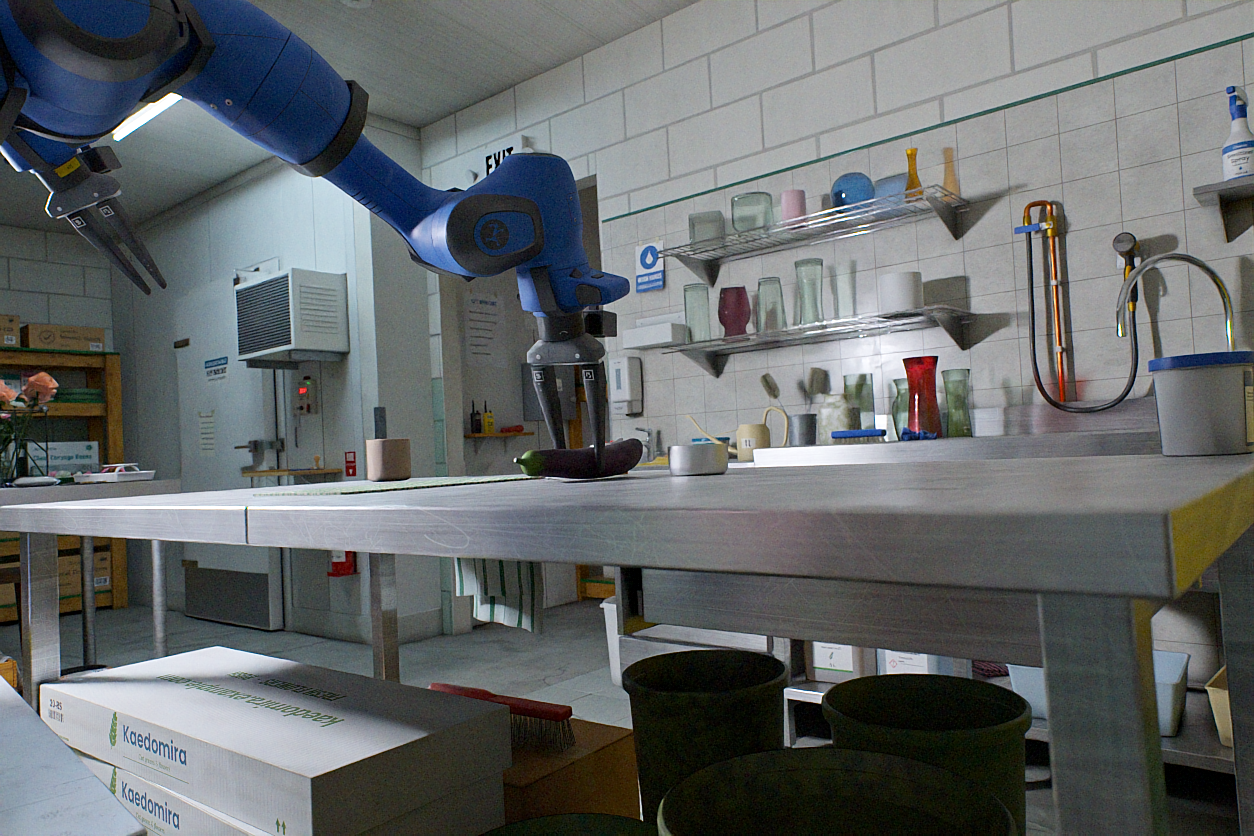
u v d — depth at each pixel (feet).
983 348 9.088
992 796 2.220
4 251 19.803
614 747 4.376
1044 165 8.702
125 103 2.449
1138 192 8.184
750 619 2.448
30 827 1.920
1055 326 8.534
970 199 9.164
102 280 21.275
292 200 15.941
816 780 2.597
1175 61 7.997
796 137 10.498
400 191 3.285
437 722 3.384
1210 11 7.854
